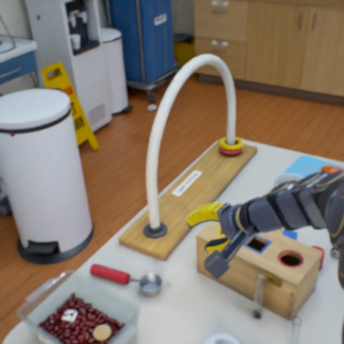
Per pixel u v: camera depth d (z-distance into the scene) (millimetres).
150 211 945
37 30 2749
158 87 3813
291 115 3226
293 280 739
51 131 1767
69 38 2660
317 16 3051
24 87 2945
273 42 3303
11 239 2184
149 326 789
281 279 749
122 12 3265
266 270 763
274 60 3366
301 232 984
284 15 3166
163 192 1141
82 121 2805
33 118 1711
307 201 464
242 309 811
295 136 2952
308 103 3391
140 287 836
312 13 3059
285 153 1280
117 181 2585
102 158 2820
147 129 3140
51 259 2035
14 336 784
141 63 3357
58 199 1920
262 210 558
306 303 816
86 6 2817
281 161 1243
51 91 1929
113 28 3374
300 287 753
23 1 2770
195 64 937
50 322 776
